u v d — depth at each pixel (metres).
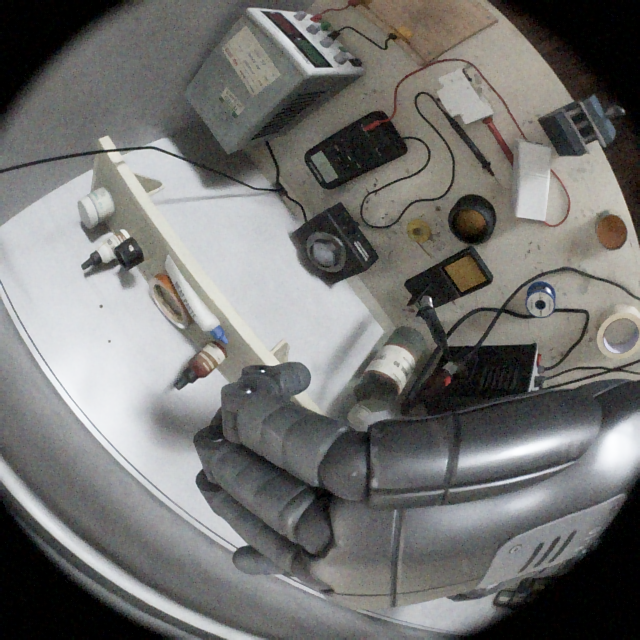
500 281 0.526
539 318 0.513
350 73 0.392
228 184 0.625
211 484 0.100
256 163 0.671
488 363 0.564
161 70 0.351
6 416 0.196
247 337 0.402
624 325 0.398
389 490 0.053
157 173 0.538
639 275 0.339
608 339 0.433
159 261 0.415
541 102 0.309
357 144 0.491
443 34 0.314
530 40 0.614
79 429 0.351
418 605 0.595
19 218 0.362
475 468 0.053
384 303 0.713
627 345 0.398
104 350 0.421
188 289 0.389
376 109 0.466
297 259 0.675
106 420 0.393
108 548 0.190
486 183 0.443
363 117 0.457
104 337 0.425
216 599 0.246
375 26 0.362
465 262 0.530
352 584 0.057
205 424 0.482
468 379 0.555
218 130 0.462
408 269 0.628
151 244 0.402
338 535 0.057
